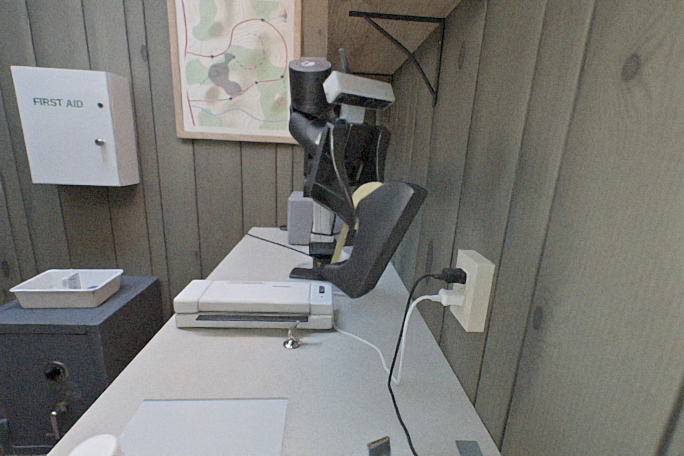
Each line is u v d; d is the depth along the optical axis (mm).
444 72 721
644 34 267
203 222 1584
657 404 247
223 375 572
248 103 1450
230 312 708
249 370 588
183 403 504
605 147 300
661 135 251
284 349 653
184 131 1456
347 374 590
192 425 466
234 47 1390
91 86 1272
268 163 1530
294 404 516
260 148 1511
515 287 432
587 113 322
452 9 677
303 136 449
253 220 1596
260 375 577
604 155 301
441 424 492
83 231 1564
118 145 1354
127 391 525
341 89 349
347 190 379
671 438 240
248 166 1529
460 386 574
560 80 361
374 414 504
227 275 1003
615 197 288
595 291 306
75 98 1280
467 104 598
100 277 1456
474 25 581
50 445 1322
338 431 471
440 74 746
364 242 361
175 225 1581
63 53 1370
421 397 544
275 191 1565
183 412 487
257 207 1580
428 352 667
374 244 354
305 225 1308
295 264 1125
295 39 1386
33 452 1321
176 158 1502
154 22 1359
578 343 324
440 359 647
